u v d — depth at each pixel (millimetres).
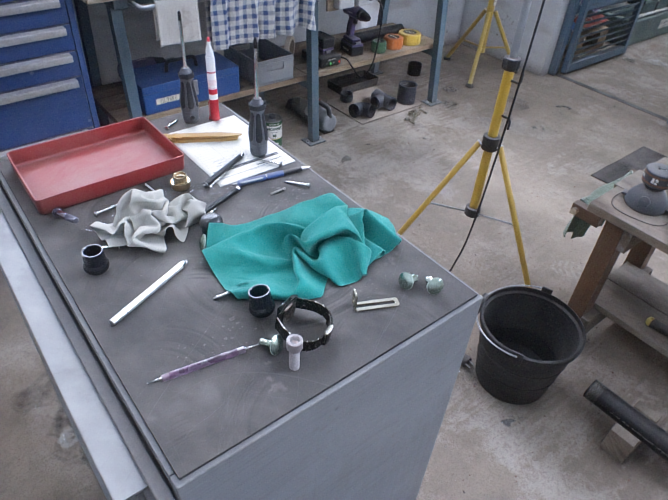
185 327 653
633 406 1546
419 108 3159
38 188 853
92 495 1362
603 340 1853
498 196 2507
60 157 927
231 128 1040
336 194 886
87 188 823
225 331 651
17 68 1797
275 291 687
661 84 3696
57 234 774
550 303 1658
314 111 2706
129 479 535
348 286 721
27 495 1351
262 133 931
